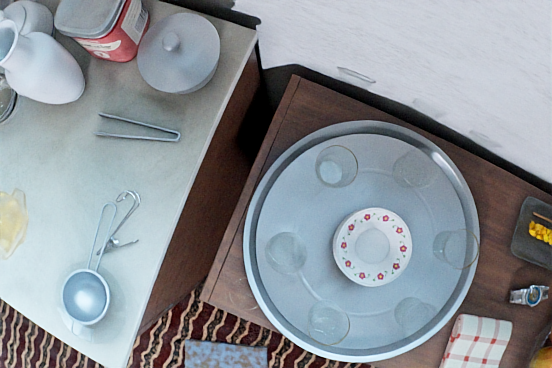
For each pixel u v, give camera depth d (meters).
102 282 0.456
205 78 0.434
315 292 0.595
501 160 0.636
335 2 0.395
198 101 0.495
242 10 0.502
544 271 0.599
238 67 0.499
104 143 0.492
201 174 0.578
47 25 0.447
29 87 0.377
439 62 0.424
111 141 0.492
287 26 0.503
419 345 0.592
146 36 0.434
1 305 1.083
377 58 0.489
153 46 0.425
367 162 0.607
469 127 0.568
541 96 0.373
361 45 0.472
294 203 0.603
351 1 0.380
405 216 0.602
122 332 0.476
